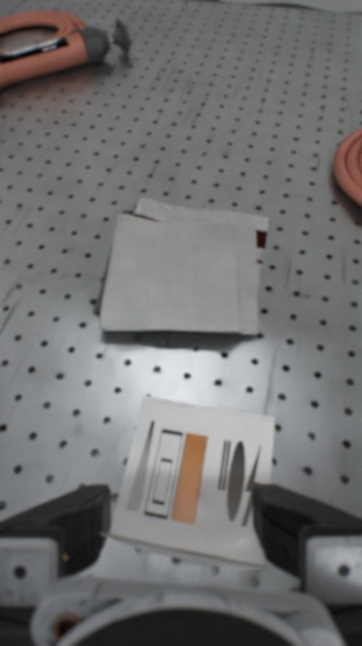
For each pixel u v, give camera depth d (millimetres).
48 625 71
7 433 306
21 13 669
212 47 606
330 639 66
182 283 358
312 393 314
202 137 489
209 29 638
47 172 465
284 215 415
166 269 367
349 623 82
